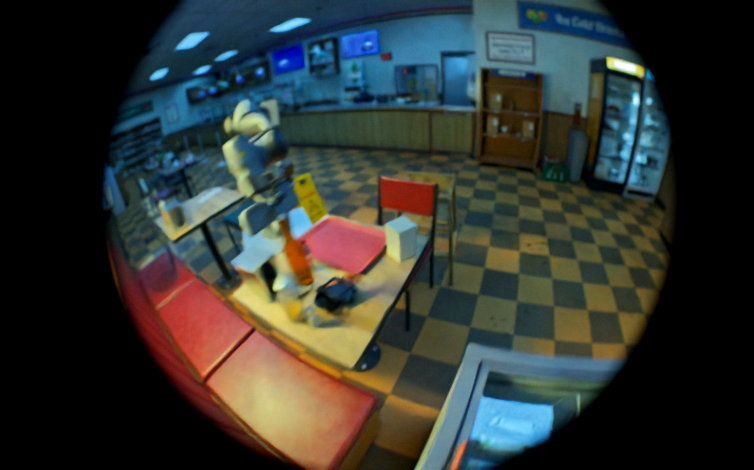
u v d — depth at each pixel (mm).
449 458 280
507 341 1279
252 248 826
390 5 4817
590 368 369
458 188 3285
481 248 2151
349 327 716
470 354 499
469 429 332
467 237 2318
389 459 714
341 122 5127
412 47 5724
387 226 978
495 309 1530
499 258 2002
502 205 2806
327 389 737
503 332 1347
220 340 878
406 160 4404
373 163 4362
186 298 1083
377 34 5828
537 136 3452
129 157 6129
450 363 1212
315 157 4969
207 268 1985
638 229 1981
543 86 2970
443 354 1275
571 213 2496
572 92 3065
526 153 3879
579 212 2493
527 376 420
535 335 1267
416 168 4026
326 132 5401
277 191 692
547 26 2754
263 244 1231
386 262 996
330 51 6667
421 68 8608
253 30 4895
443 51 5460
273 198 608
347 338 678
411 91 6115
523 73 3024
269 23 4716
